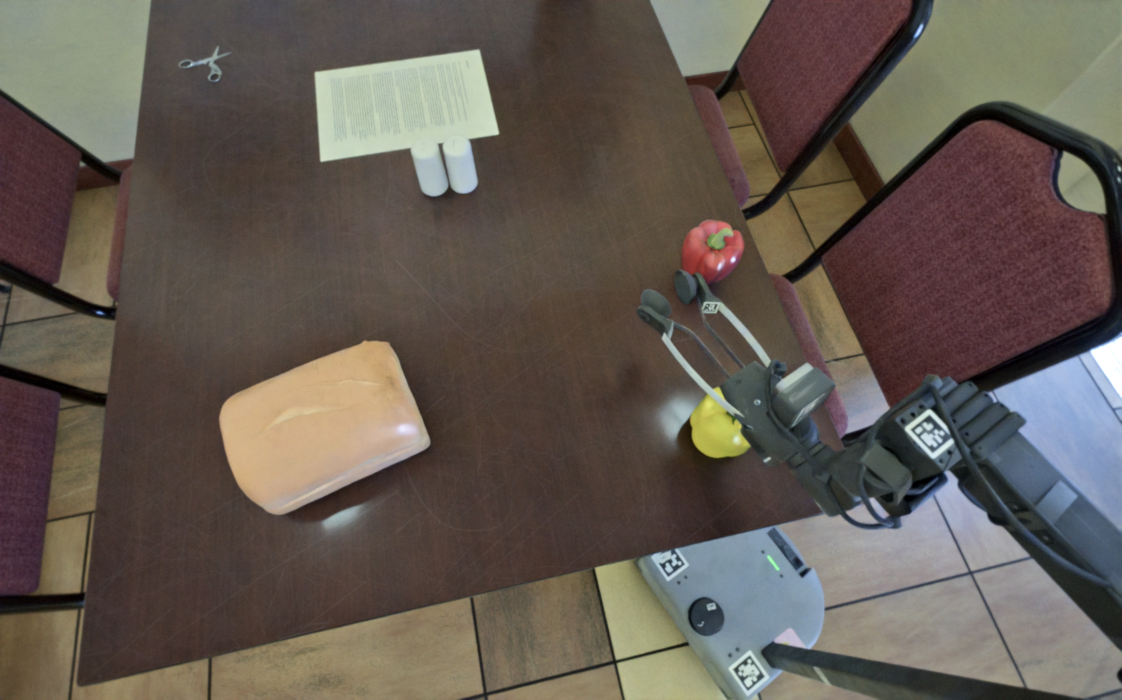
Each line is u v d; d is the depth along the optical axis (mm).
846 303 1064
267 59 1005
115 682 1260
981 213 813
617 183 901
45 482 914
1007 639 1317
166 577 656
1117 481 1471
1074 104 1235
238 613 641
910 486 473
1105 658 1303
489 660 1286
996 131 793
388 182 896
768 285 827
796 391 489
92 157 1247
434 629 1311
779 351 784
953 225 854
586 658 1290
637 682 1272
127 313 795
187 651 625
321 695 1254
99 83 1527
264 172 901
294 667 1276
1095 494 1457
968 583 1365
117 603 644
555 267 835
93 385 1545
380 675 1272
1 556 821
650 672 1280
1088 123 1314
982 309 823
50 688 1254
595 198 888
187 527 679
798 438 538
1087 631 1326
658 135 943
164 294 808
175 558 665
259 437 599
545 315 802
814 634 1171
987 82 1357
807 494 704
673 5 1684
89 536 1386
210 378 757
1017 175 765
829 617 1331
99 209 1785
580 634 1310
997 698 562
